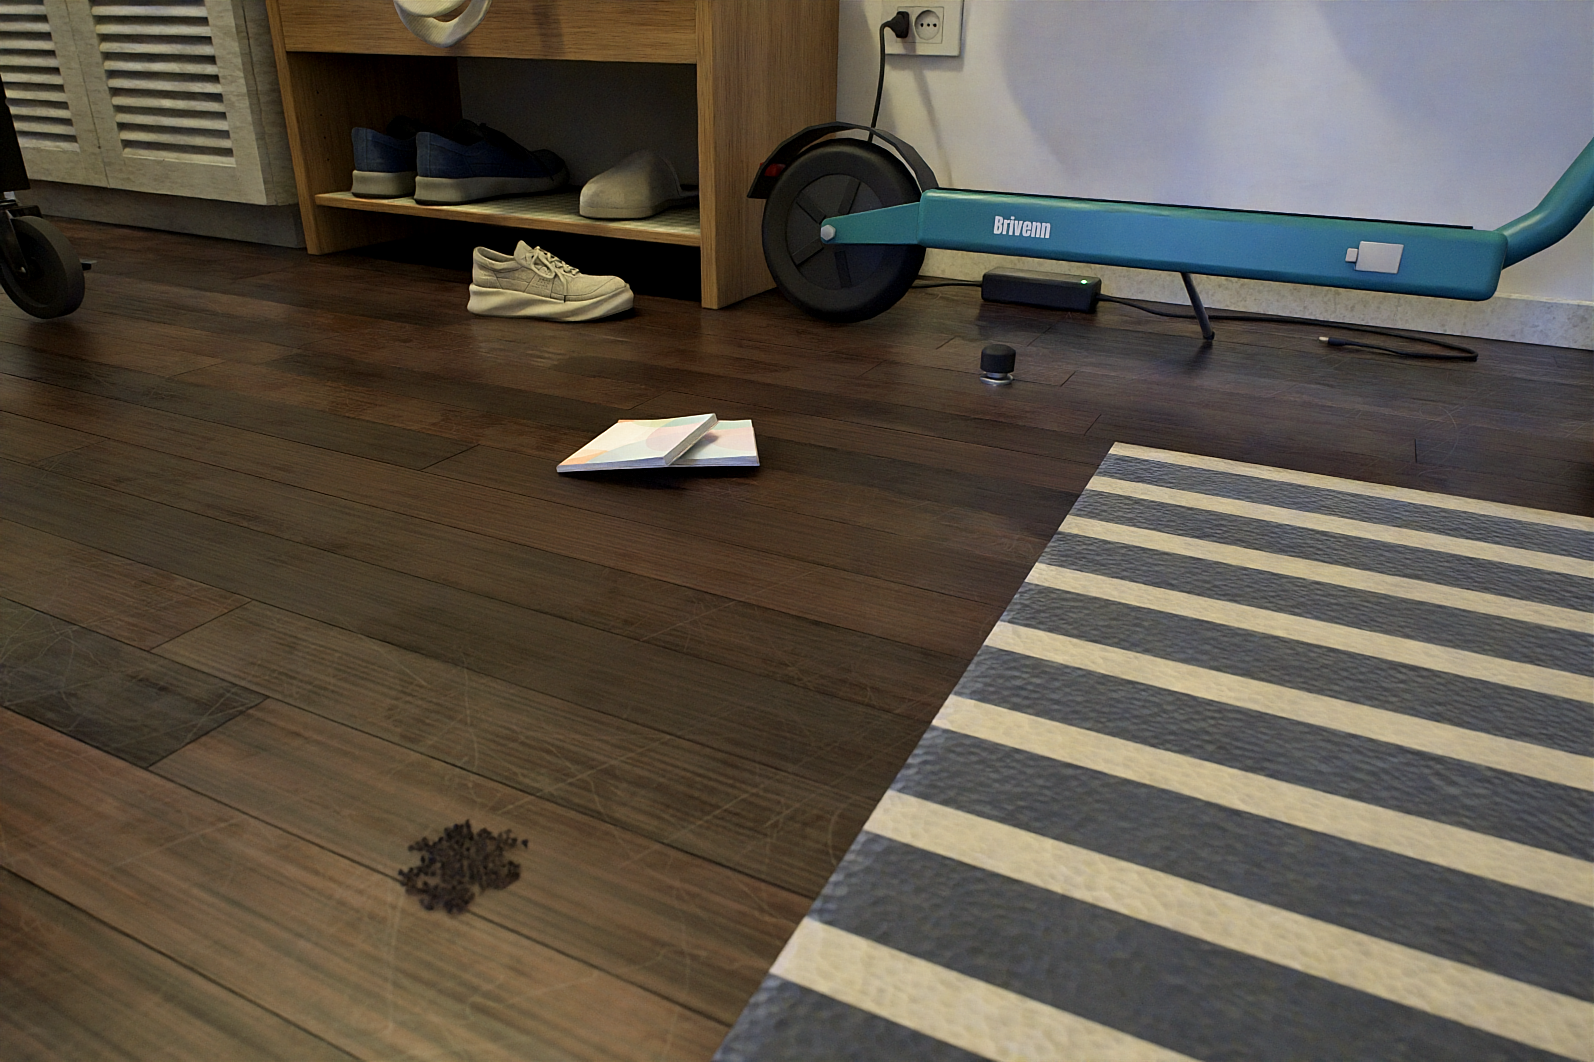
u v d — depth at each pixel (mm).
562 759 531
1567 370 1210
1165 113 1412
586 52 1352
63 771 515
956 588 703
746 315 1379
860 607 678
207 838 475
